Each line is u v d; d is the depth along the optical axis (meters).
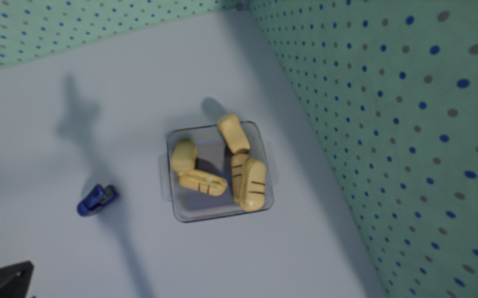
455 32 0.230
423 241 0.342
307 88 0.577
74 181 0.527
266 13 0.650
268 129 0.608
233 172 0.521
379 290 0.476
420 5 0.253
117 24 0.657
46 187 0.516
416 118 0.302
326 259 0.498
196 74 0.656
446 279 0.323
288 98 0.645
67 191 0.517
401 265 0.403
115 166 0.548
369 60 0.356
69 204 0.506
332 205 0.545
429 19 0.249
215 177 0.504
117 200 0.520
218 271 0.479
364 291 0.474
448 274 0.318
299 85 0.611
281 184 0.558
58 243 0.473
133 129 0.586
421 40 0.264
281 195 0.548
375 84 0.360
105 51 0.672
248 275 0.479
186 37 0.705
